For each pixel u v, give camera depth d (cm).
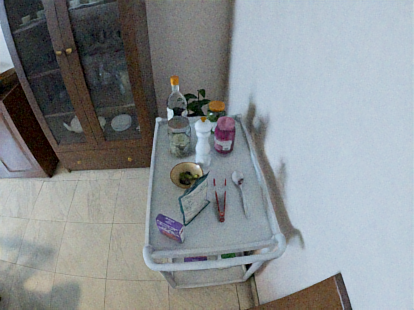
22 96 120.8
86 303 94.8
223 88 171.2
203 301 103.4
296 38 52.3
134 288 106.2
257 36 83.2
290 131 63.4
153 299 102.6
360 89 31.9
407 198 22.4
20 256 106.3
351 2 28.4
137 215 142.3
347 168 37.7
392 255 23.8
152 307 99.0
